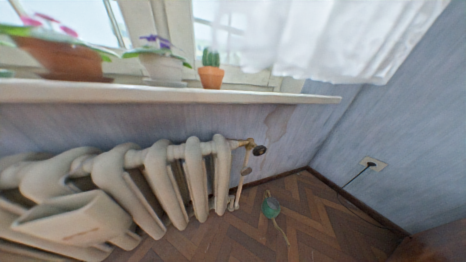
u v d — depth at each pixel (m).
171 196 0.309
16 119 0.239
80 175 0.227
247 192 0.773
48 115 0.252
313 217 0.640
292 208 0.683
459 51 0.405
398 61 0.259
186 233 0.538
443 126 0.444
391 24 0.161
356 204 0.715
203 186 0.348
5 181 0.189
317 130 0.732
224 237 0.532
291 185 0.852
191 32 0.345
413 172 0.518
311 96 0.326
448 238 0.369
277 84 0.556
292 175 0.956
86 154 0.250
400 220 0.567
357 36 0.149
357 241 0.546
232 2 0.088
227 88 0.494
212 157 0.439
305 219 0.627
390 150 0.573
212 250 0.487
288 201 0.725
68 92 0.149
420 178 0.503
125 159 0.248
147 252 0.470
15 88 0.132
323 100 0.355
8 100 0.136
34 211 0.175
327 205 0.714
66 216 0.170
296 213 0.656
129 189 0.256
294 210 0.672
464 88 0.403
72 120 0.272
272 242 0.524
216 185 0.385
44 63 0.172
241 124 0.471
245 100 0.253
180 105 0.342
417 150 0.502
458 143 0.422
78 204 0.210
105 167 0.212
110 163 0.219
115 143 0.335
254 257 0.473
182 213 0.396
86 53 0.190
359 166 0.692
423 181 0.497
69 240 0.202
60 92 0.146
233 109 0.417
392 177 0.576
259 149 0.326
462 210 0.427
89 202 0.216
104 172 0.209
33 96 0.140
